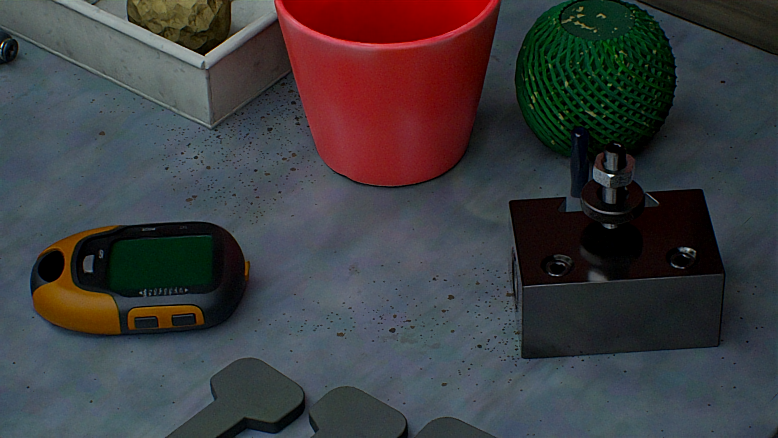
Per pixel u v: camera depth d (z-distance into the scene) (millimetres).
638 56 1047
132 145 1115
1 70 1169
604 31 1053
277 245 1051
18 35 1191
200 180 1091
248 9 1201
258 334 1002
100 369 988
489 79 1149
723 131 1108
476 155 1099
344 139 1061
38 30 1176
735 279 1021
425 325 1003
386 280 1028
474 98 1064
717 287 962
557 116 1057
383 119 1042
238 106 1133
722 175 1081
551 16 1067
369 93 1030
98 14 1129
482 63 1050
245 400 958
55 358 994
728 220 1054
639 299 964
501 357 985
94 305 993
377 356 988
